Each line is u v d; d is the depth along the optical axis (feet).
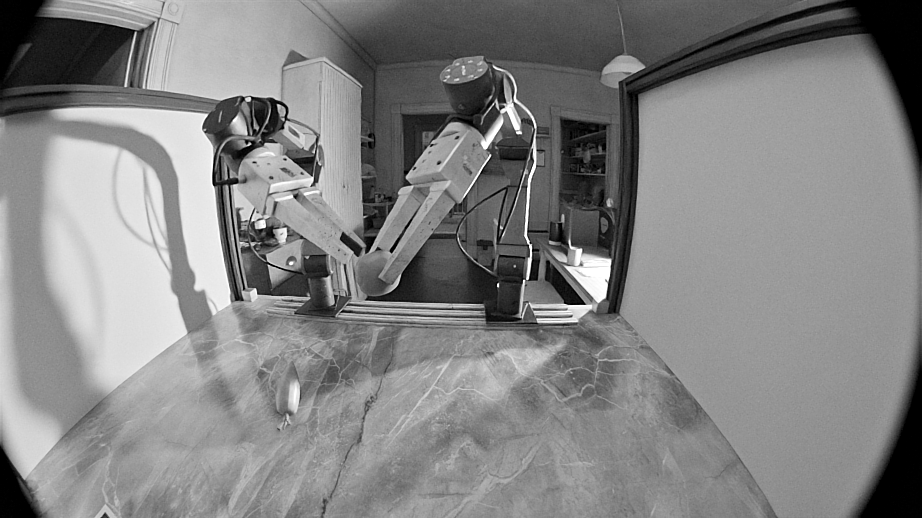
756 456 0.688
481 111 1.061
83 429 0.632
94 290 1.037
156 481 0.677
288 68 5.332
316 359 1.928
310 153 1.944
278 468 1.027
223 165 2.350
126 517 0.388
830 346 0.432
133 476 0.618
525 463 1.148
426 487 1.039
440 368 1.897
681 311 1.618
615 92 11.252
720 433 1.011
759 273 0.933
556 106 11.792
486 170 12.567
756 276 0.955
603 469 1.040
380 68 11.689
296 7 5.058
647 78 1.606
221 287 2.568
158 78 2.235
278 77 5.292
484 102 1.045
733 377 1.036
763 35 0.492
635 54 8.107
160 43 1.990
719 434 1.007
